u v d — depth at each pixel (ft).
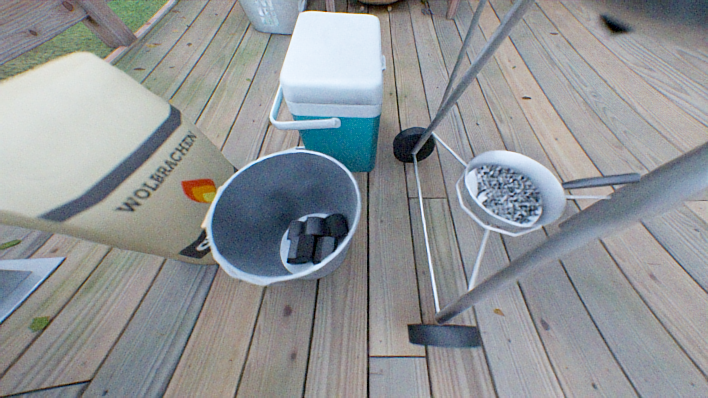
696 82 3.482
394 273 1.976
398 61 3.853
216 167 1.693
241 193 1.531
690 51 3.864
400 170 2.601
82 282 1.917
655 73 3.615
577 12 4.719
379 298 1.866
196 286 1.888
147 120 1.299
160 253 1.566
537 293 1.934
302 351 1.669
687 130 2.992
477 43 4.195
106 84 1.232
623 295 1.966
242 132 2.846
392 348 1.692
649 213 0.599
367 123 1.890
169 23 4.089
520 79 3.619
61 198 1.054
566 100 3.337
